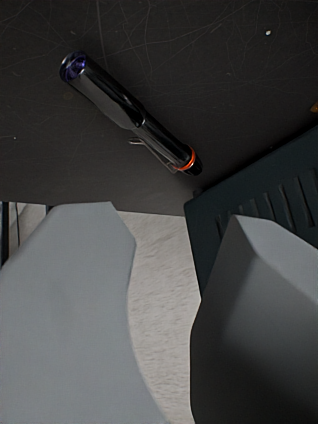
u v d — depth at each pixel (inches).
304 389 2.77
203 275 11.36
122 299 2.36
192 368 4.96
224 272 4.17
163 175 11.09
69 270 2.60
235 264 3.82
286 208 9.37
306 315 2.76
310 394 2.70
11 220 78.94
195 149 9.85
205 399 4.34
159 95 7.46
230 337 3.75
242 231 3.76
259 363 3.33
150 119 7.48
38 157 9.03
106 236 3.15
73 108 7.44
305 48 6.81
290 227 9.11
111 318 2.20
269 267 3.11
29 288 2.37
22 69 6.25
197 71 6.96
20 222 75.20
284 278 2.95
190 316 28.44
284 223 9.21
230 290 3.84
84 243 3.00
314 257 3.38
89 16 5.46
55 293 2.35
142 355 33.48
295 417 2.86
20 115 7.40
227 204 10.86
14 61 6.06
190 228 12.09
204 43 6.31
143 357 33.31
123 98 6.59
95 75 5.91
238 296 3.58
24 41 5.71
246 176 10.38
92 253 2.85
